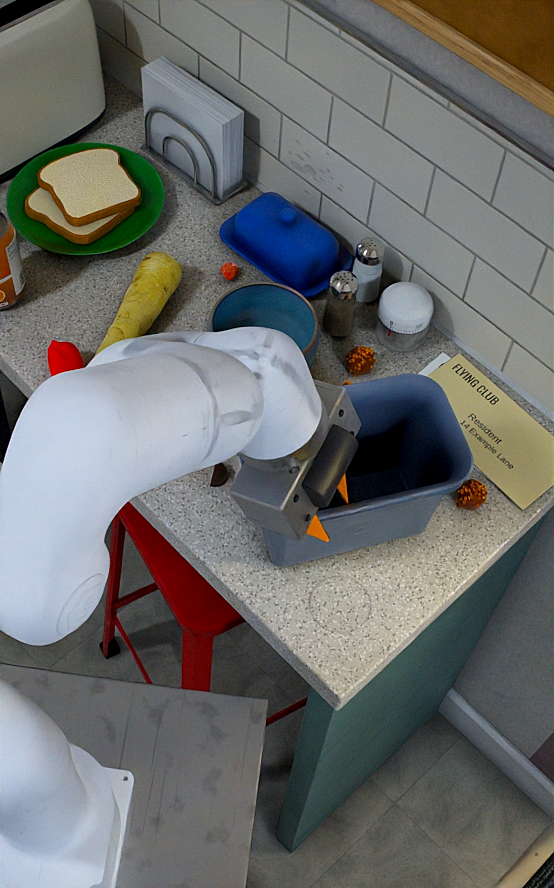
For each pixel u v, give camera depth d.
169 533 1.103
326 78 1.139
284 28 1.141
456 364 1.218
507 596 1.520
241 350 0.750
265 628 1.046
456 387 1.200
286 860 1.779
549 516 1.322
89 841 0.871
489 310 1.164
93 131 1.411
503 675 1.676
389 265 1.256
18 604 0.576
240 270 1.286
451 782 1.863
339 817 1.822
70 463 0.551
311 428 0.796
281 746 1.887
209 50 1.271
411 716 1.700
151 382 0.599
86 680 1.025
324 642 1.032
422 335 1.213
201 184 1.356
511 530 1.107
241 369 0.685
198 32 1.266
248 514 0.872
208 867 0.935
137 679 1.944
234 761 0.988
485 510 1.119
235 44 1.225
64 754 0.739
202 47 1.279
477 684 1.769
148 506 1.107
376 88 1.088
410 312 1.182
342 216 1.269
